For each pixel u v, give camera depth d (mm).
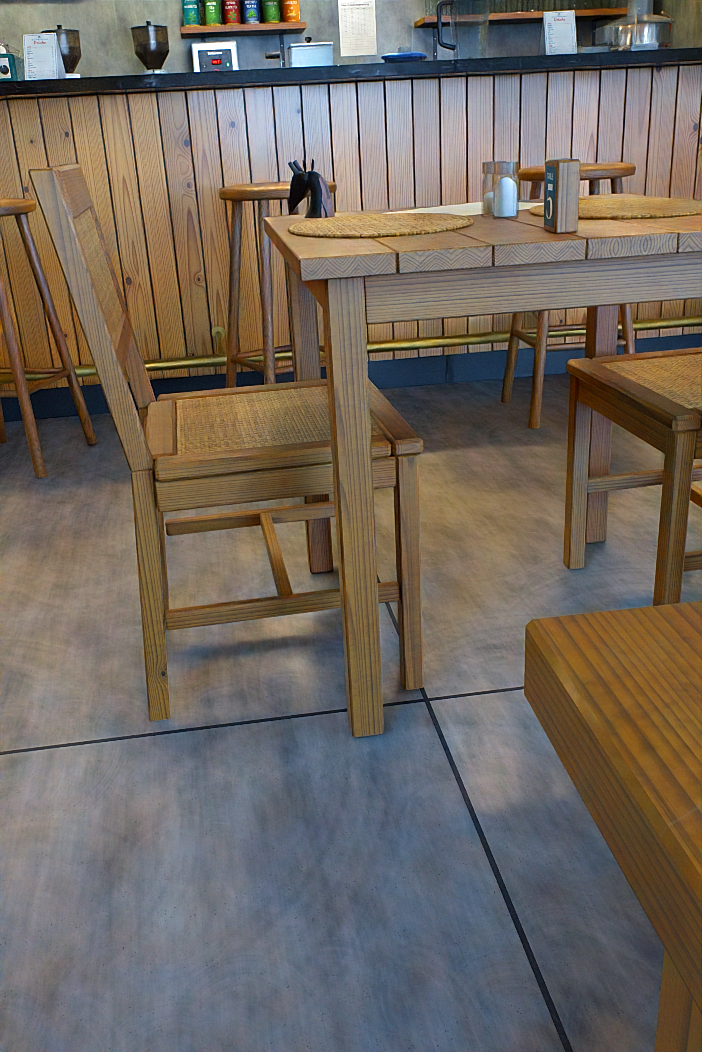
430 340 3321
